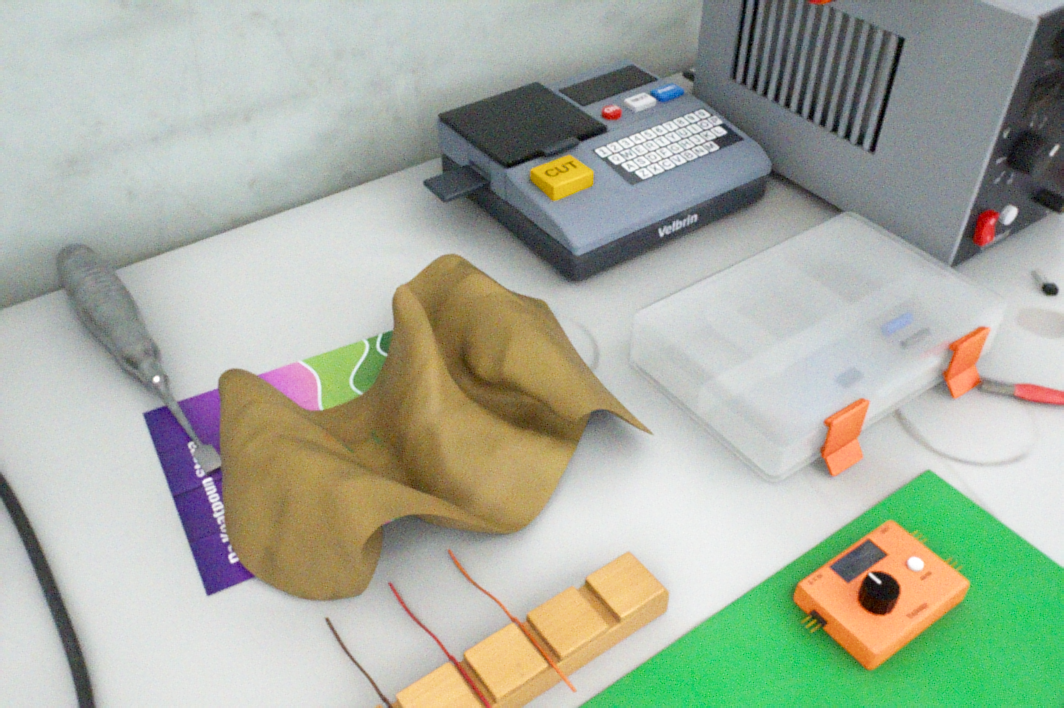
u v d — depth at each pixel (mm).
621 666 400
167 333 555
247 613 418
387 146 693
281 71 614
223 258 608
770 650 403
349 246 617
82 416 506
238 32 585
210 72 588
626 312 568
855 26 571
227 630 412
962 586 411
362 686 393
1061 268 599
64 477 475
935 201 571
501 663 379
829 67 596
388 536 449
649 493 467
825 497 465
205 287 586
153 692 392
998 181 556
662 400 514
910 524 451
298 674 397
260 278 593
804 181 649
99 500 465
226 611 419
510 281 590
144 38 555
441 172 683
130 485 472
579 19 732
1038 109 534
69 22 528
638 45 782
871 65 571
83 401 514
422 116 696
